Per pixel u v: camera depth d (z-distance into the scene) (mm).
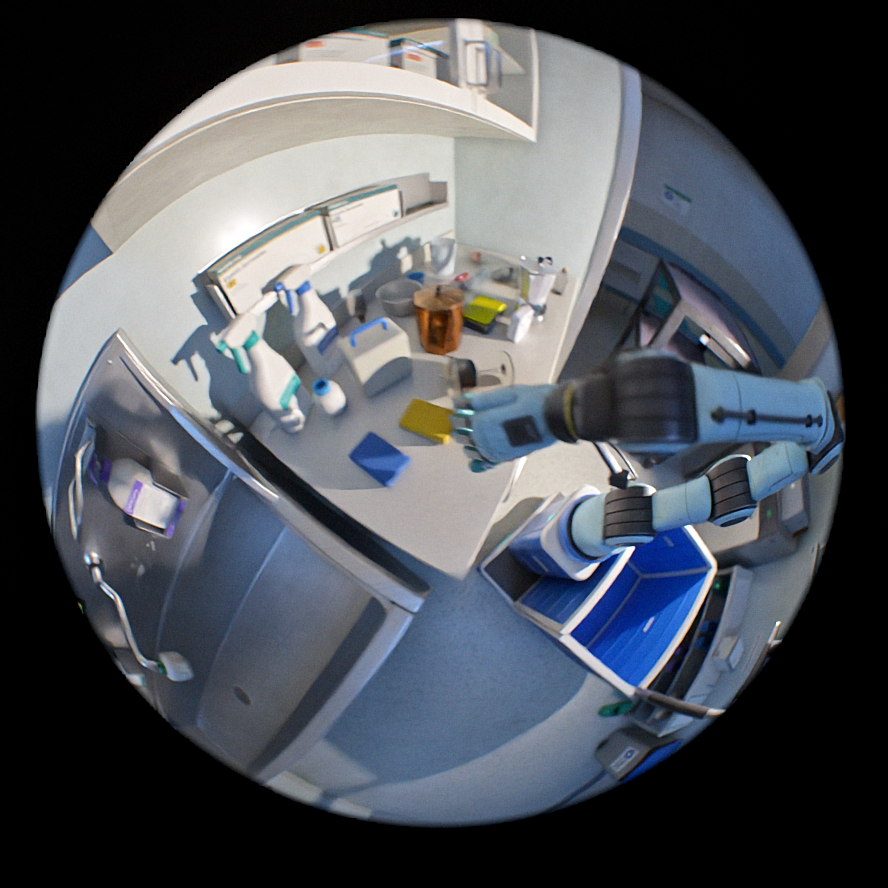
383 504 408
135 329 163
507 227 807
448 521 392
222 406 414
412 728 596
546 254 825
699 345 974
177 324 247
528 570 886
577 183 508
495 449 296
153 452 226
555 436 236
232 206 217
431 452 454
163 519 209
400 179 510
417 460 447
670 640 338
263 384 358
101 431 109
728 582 533
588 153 379
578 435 203
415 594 302
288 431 471
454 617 977
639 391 141
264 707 251
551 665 783
